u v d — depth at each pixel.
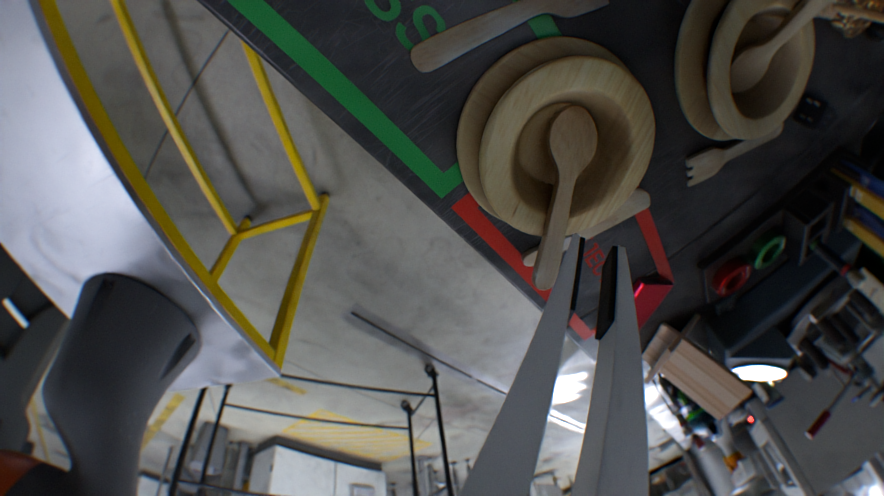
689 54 0.166
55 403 0.244
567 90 0.155
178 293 0.419
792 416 0.708
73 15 0.553
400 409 2.238
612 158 0.195
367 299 1.505
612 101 0.162
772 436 0.723
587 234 0.255
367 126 0.185
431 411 2.323
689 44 0.162
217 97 0.862
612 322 0.087
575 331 0.351
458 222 0.238
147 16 0.649
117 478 0.255
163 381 0.395
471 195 0.225
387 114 0.183
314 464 2.375
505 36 0.164
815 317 0.307
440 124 0.191
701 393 0.346
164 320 0.406
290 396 1.961
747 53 0.154
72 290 0.375
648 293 0.311
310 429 2.303
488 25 0.153
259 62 0.735
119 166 0.300
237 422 2.143
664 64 0.181
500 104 0.156
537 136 0.193
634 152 0.183
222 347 0.507
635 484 0.056
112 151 0.291
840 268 0.235
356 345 1.706
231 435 2.288
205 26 0.723
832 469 0.538
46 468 0.197
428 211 1.264
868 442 0.495
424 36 0.158
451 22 0.156
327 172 1.099
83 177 0.281
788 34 0.135
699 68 0.172
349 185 1.144
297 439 2.413
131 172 0.321
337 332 1.620
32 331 0.673
